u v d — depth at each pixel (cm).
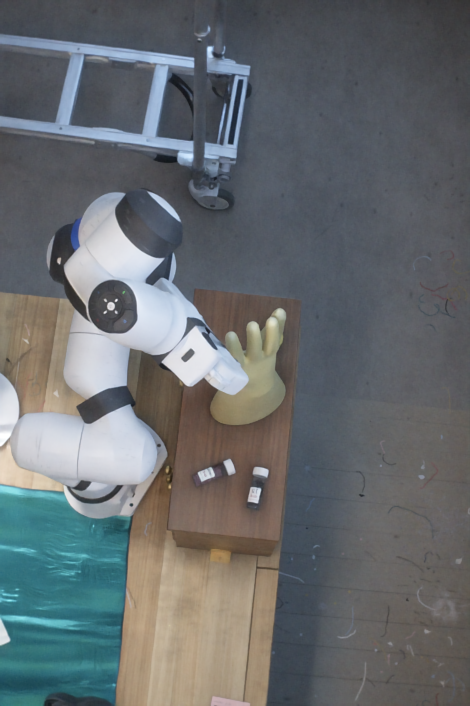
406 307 343.1
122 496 222.5
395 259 347.4
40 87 358.8
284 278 344.0
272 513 203.4
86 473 195.5
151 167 352.4
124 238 151.1
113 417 195.3
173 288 172.0
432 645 315.0
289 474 327.1
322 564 320.2
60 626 222.8
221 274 343.4
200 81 275.2
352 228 349.6
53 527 228.4
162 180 351.3
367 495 326.4
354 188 353.5
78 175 350.5
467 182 356.0
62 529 228.3
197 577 227.0
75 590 224.7
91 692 219.4
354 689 310.7
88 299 148.1
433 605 318.3
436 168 356.8
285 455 206.5
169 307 152.5
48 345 239.2
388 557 321.6
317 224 349.4
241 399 195.0
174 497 203.4
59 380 237.1
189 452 205.9
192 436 206.7
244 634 224.2
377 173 355.3
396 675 312.3
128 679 220.6
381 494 326.7
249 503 201.5
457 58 368.8
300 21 370.0
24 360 238.0
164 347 155.9
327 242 347.9
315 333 339.5
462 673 313.1
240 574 227.6
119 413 196.1
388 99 363.1
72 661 221.0
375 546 322.3
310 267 345.3
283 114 359.7
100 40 364.6
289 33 368.4
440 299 344.4
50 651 221.3
